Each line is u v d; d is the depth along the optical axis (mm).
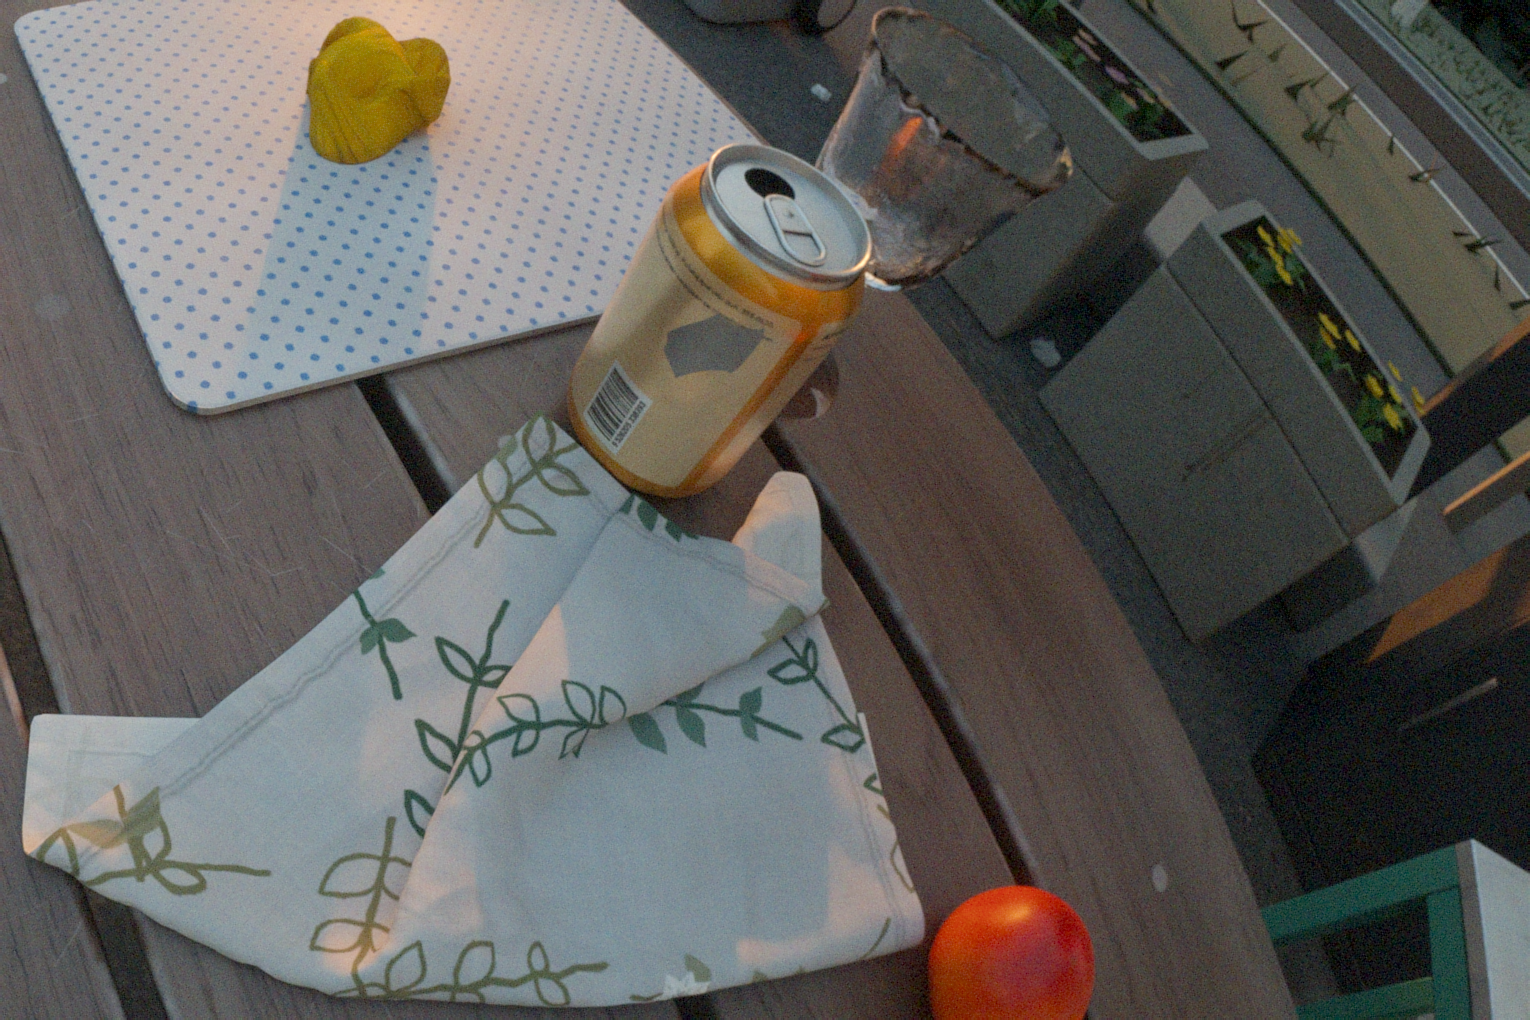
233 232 367
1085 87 1074
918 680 283
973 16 1102
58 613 293
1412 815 584
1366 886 309
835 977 228
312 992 237
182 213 373
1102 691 266
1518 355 540
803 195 233
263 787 263
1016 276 1204
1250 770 884
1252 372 808
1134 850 234
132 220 371
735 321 231
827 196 234
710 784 256
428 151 394
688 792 256
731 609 276
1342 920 322
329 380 332
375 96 384
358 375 335
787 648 280
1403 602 994
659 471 289
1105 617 281
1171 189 1039
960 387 338
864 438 324
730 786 256
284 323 344
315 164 388
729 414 257
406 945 226
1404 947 572
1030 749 258
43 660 289
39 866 256
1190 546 973
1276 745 848
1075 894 230
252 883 249
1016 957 186
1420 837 568
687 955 230
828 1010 224
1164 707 260
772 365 236
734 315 230
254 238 366
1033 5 1115
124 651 287
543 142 399
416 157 391
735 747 263
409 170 387
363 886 249
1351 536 682
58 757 270
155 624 291
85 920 249
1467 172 863
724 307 230
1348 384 771
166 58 428
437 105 382
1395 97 997
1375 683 685
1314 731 766
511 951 228
